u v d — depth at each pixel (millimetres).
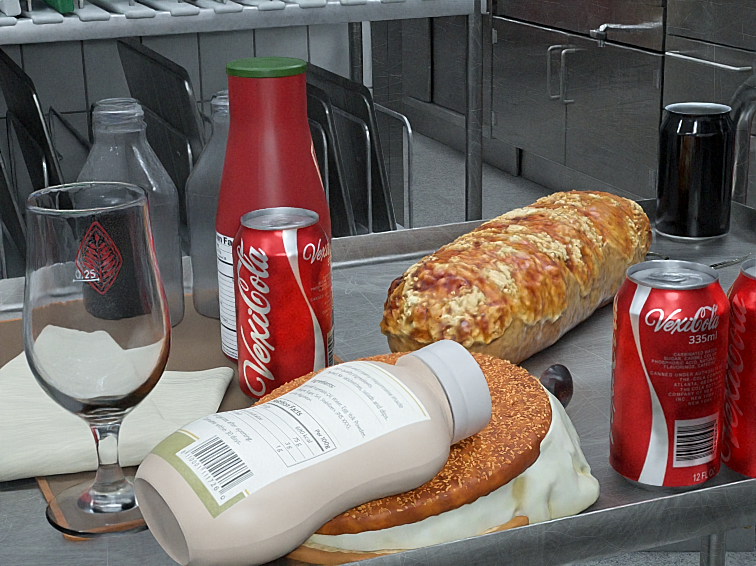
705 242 1261
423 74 5575
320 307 890
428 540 714
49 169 2029
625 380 772
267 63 930
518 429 746
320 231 888
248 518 636
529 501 742
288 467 652
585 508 763
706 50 3743
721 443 788
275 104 928
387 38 2665
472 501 714
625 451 783
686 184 1239
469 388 715
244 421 679
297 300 878
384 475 673
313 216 905
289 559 720
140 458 818
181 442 673
